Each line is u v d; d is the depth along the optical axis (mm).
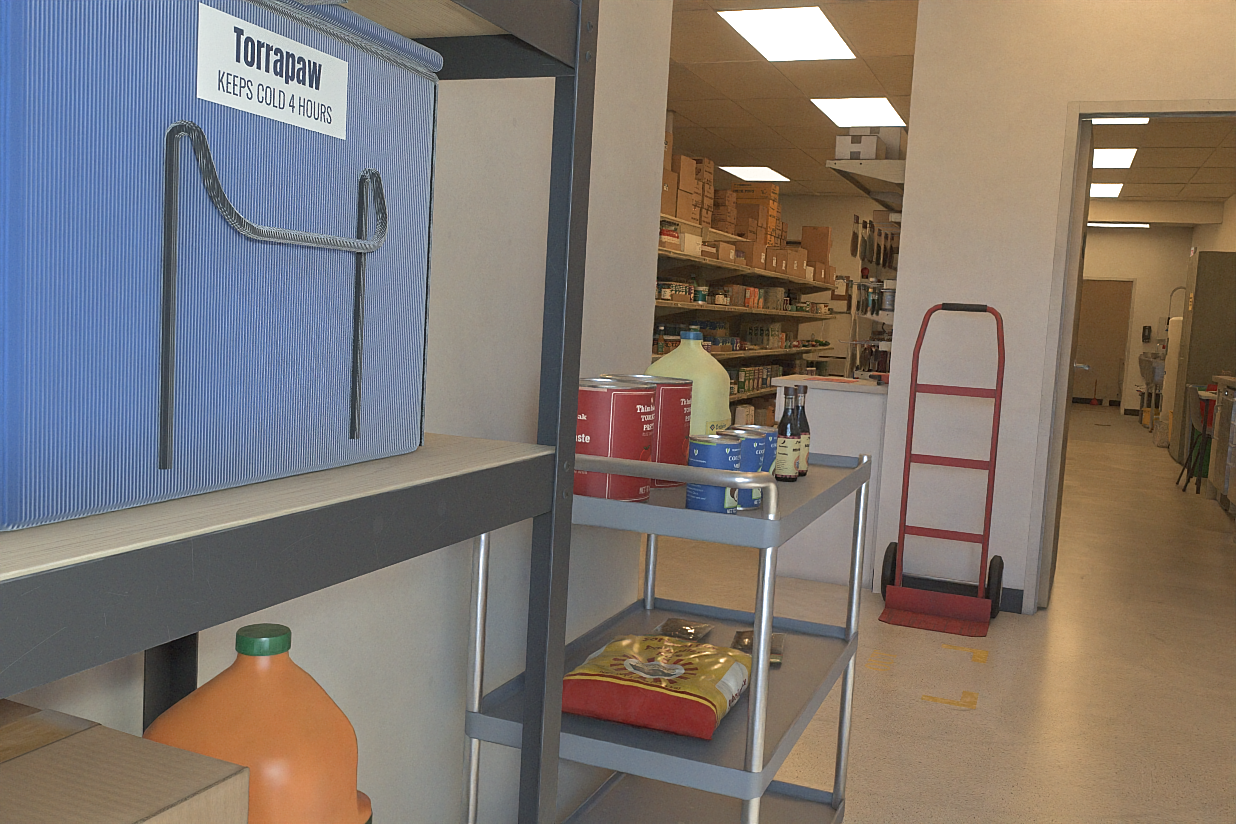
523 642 1971
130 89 550
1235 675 3807
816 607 4399
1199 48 4117
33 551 477
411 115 799
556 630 933
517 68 931
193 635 1108
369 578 1500
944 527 4572
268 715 811
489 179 1713
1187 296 10651
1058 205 4335
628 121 2219
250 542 568
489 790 1895
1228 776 2913
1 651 436
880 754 2929
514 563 1910
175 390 597
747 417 9256
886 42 6578
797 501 1760
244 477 657
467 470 781
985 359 4471
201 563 536
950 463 4317
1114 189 12430
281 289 675
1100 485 8507
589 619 2253
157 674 1106
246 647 838
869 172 5139
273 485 672
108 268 546
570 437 926
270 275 664
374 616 1520
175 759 673
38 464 517
